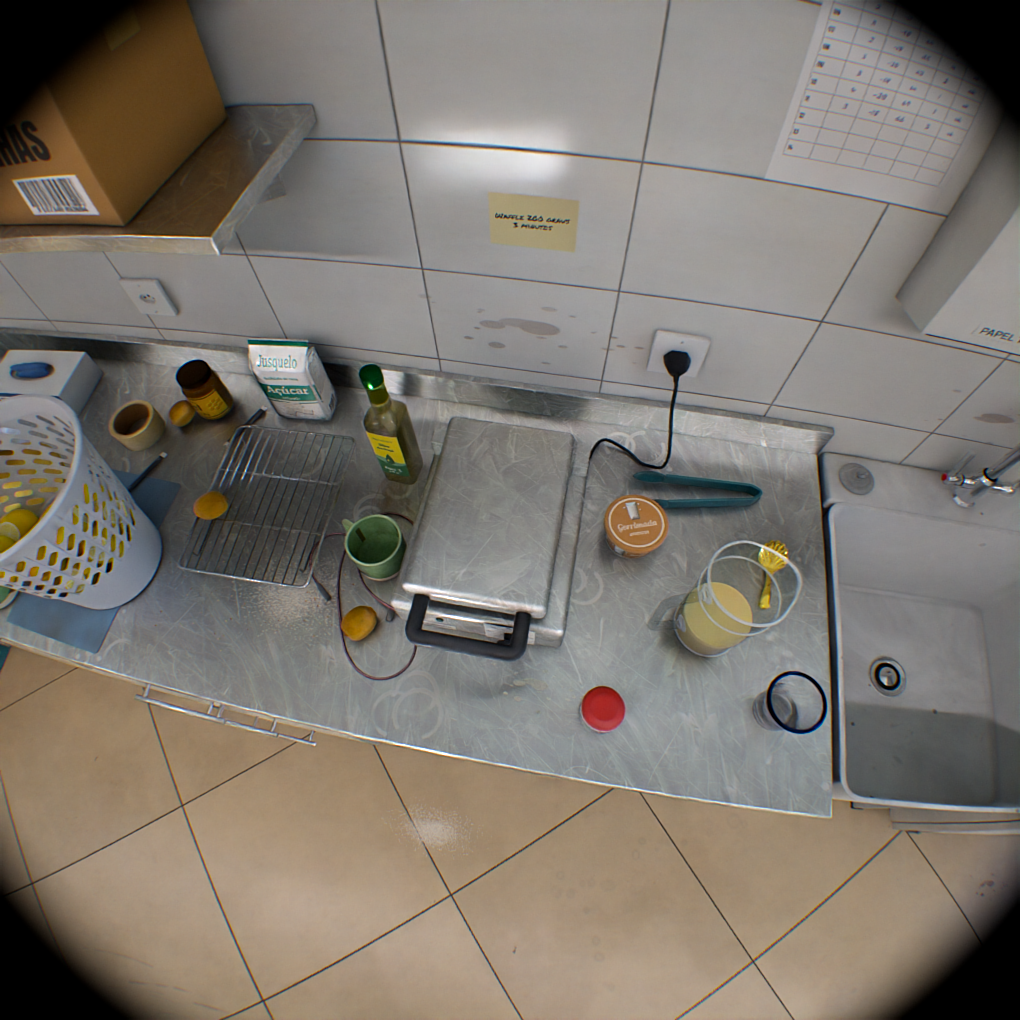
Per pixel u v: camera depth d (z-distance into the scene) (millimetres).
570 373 984
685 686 838
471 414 1078
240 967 1352
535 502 789
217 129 602
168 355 1118
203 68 547
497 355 977
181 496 1003
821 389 898
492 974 1356
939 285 603
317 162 698
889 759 1054
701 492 992
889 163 559
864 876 1434
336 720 821
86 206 499
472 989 1339
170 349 1098
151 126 508
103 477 767
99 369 1137
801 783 769
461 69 568
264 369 950
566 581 814
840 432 982
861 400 900
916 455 991
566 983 1343
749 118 557
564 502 801
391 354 1026
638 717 818
